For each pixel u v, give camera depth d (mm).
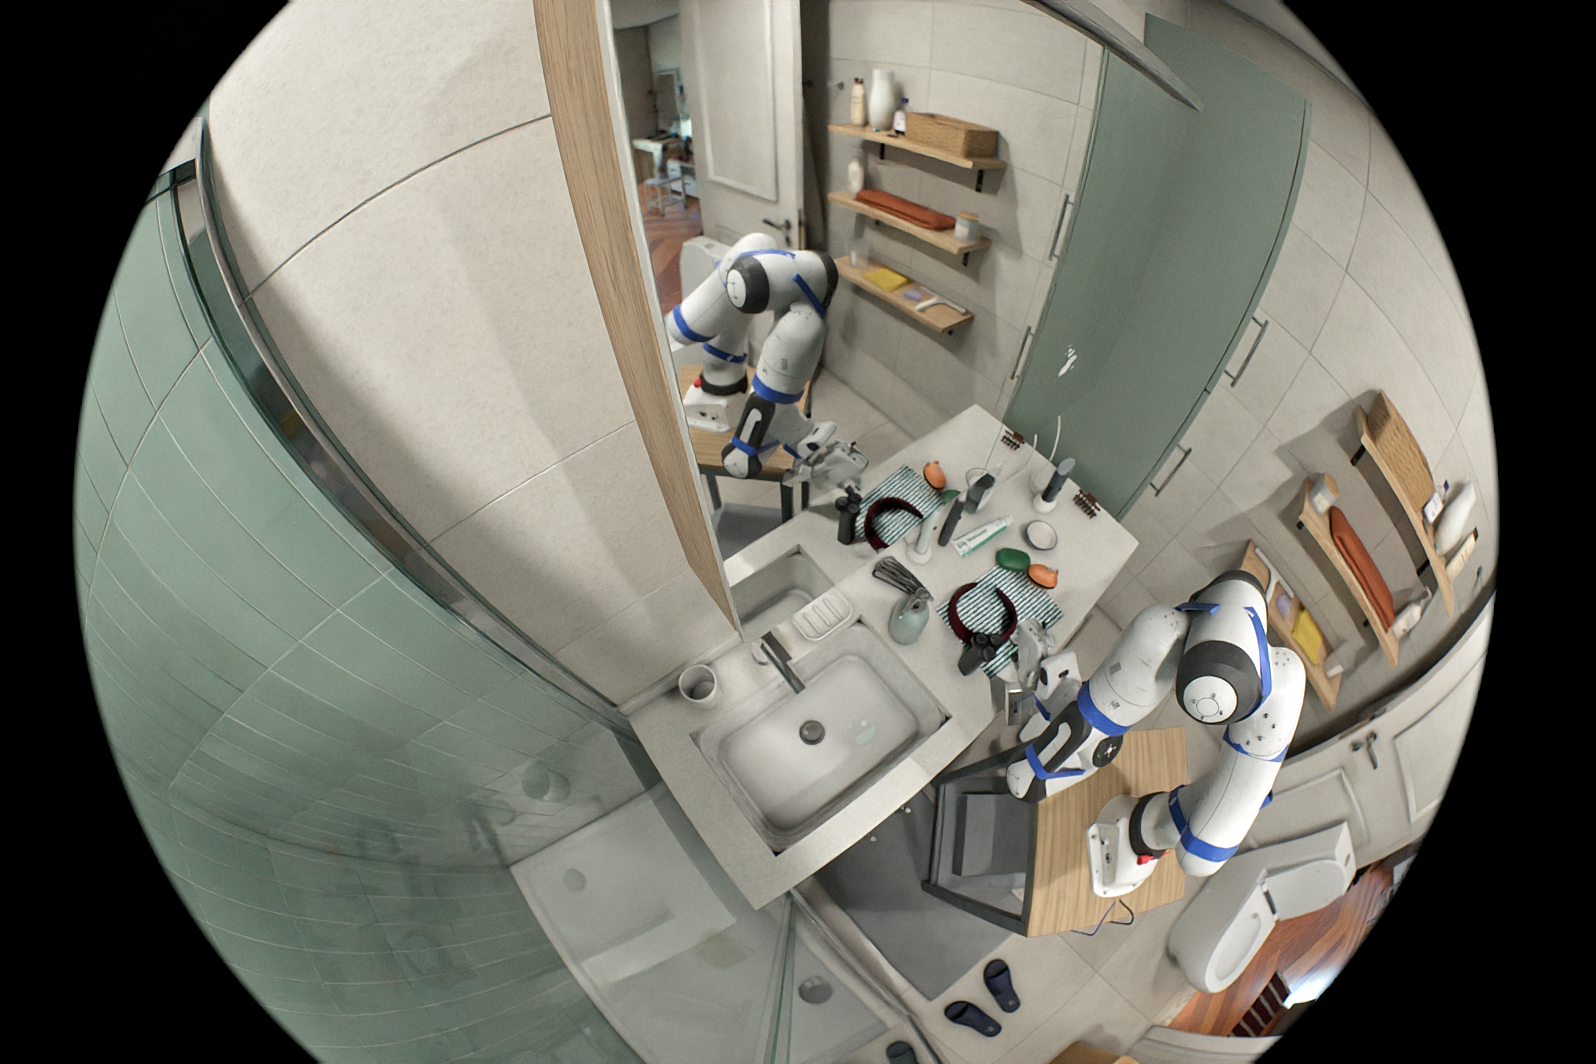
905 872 1348
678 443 353
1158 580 1541
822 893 1324
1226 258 579
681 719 908
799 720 1058
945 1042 896
